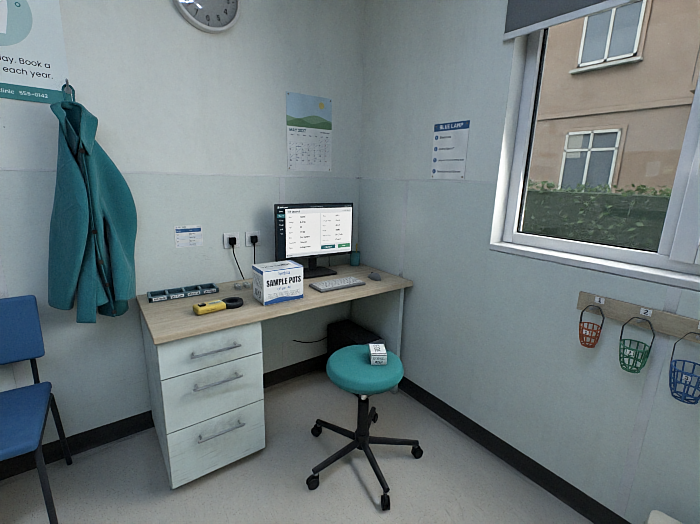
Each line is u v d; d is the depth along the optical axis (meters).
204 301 1.601
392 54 1.969
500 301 1.610
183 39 1.588
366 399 1.605
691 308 1.090
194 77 1.644
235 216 1.888
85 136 1.354
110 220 1.447
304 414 1.977
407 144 1.957
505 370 1.630
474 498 1.485
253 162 1.889
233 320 1.408
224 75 1.719
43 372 1.525
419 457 1.686
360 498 1.470
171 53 1.571
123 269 1.489
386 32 1.986
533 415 1.546
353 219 2.369
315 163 2.110
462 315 1.790
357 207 2.369
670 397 1.157
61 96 1.381
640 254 1.254
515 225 1.622
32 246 1.421
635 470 1.259
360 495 1.484
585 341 1.268
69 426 1.623
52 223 1.373
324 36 1.987
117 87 1.482
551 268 1.412
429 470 1.621
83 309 1.424
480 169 1.615
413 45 1.843
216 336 1.399
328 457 1.680
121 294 1.489
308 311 2.238
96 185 1.393
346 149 2.226
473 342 1.755
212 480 1.536
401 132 1.982
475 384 1.775
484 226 1.631
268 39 1.808
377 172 2.183
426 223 1.911
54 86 1.363
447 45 1.679
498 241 1.657
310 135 2.053
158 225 1.677
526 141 1.535
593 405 1.347
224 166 1.804
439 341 1.934
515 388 1.600
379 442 1.647
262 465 1.623
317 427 1.803
